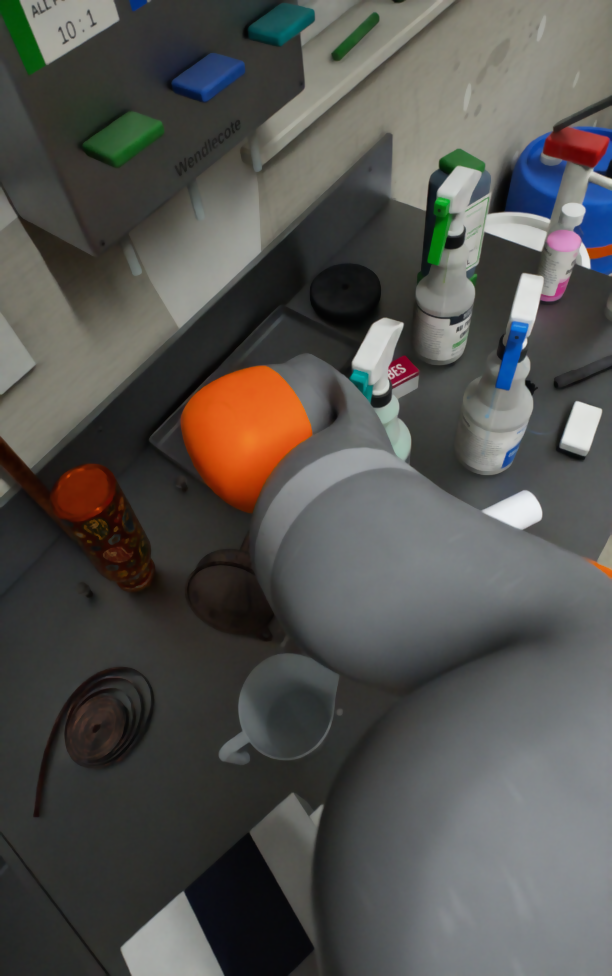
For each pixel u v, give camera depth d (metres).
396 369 0.910
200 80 0.520
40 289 0.670
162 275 0.811
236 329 0.983
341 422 0.431
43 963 0.813
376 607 0.307
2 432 0.718
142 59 0.499
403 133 1.156
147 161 0.550
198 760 0.684
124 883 0.629
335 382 0.504
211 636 0.761
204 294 0.900
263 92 0.628
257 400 0.493
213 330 0.934
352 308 1.009
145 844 0.646
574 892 0.158
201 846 0.638
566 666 0.210
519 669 0.214
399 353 0.980
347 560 0.315
